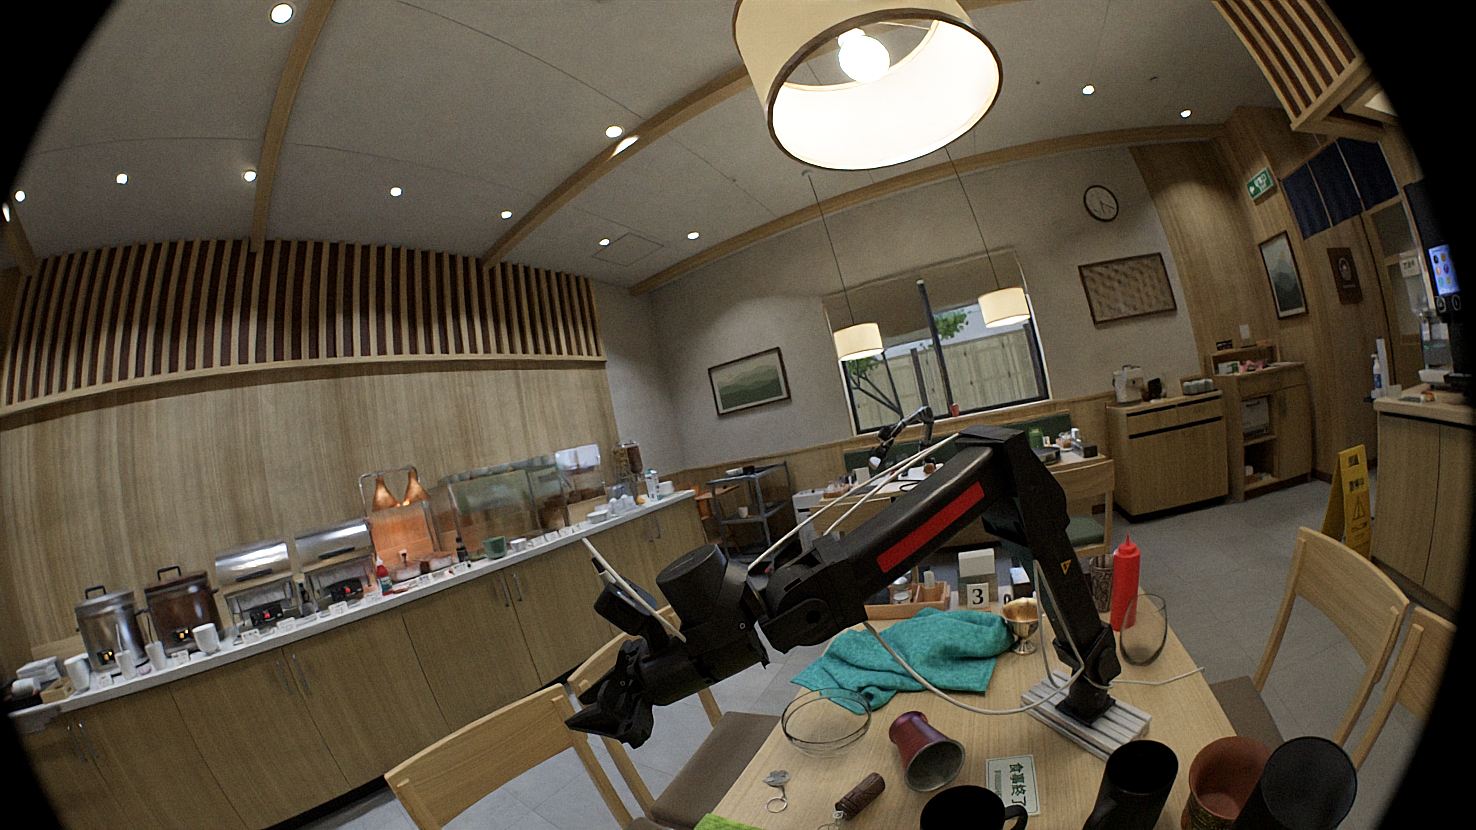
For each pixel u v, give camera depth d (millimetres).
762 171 2558
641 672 344
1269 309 1349
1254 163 874
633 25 1152
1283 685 390
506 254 2844
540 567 2188
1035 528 329
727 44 1357
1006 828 292
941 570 2692
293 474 1558
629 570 2759
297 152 984
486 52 1052
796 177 2691
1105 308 2342
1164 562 1540
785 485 4063
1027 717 458
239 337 1270
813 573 335
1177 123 1295
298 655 1025
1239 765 122
